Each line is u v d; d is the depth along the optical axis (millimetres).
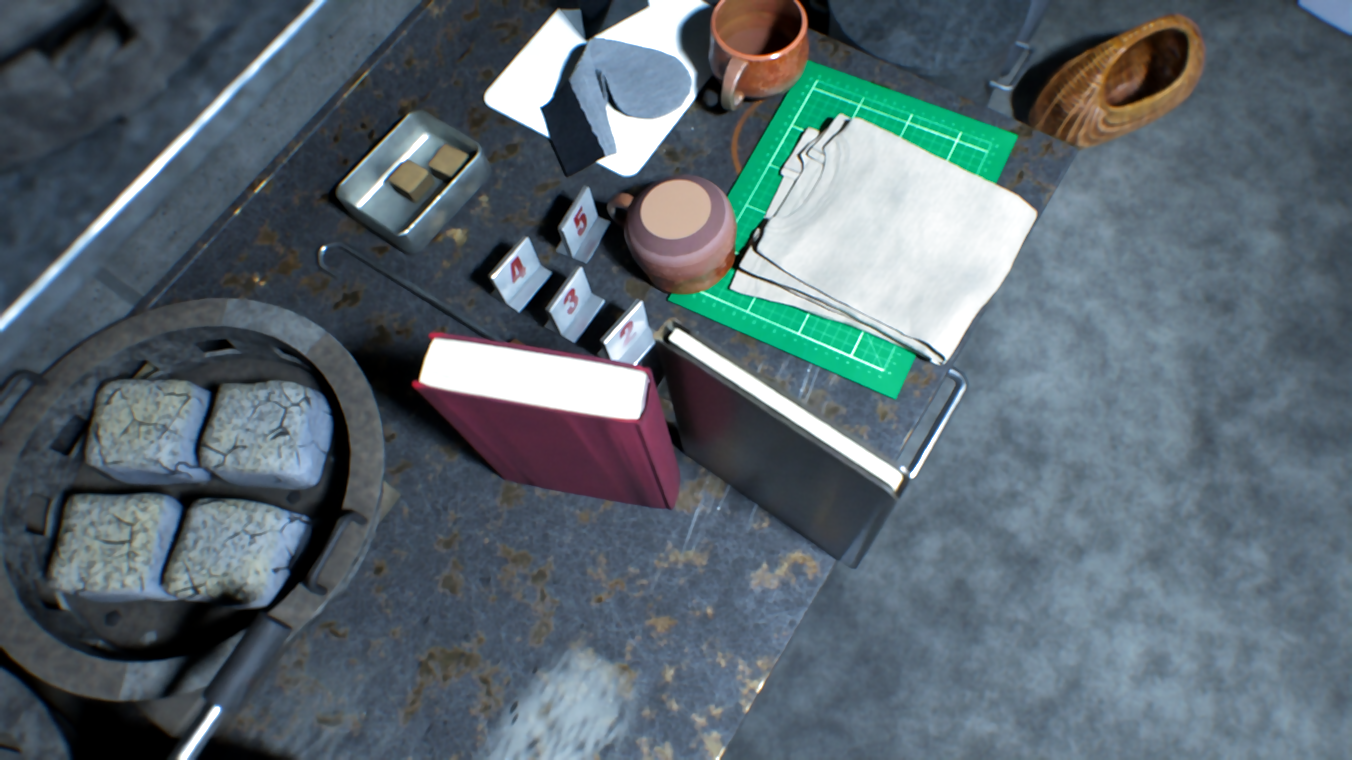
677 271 770
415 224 822
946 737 1449
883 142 833
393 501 757
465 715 697
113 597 639
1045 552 1548
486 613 726
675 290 807
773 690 1492
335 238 867
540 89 913
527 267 819
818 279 791
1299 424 1604
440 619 726
